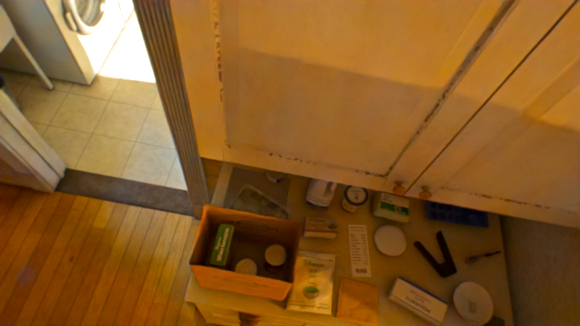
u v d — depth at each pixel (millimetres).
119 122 2661
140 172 2496
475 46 620
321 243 1463
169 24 1054
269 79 749
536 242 1420
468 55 637
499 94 693
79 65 2581
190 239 2322
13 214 2258
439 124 791
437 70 667
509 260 1556
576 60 615
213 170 1824
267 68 724
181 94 1314
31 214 2271
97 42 2745
